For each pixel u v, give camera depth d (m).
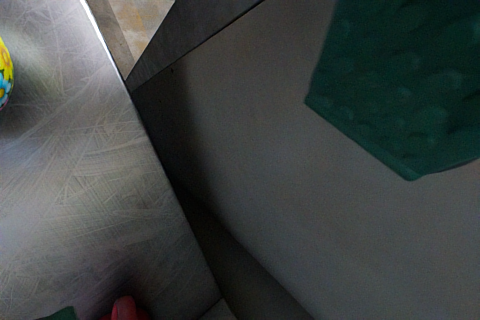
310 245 0.194
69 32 0.156
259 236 0.297
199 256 0.261
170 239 0.234
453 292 0.104
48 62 0.153
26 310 0.174
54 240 0.175
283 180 0.185
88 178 0.179
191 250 0.253
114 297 0.211
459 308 0.105
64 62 0.157
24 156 0.155
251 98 0.172
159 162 0.212
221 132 0.251
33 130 0.155
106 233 0.196
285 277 0.281
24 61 0.146
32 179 0.160
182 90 0.300
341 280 0.177
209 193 0.433
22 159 0.155
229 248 0.400
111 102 0.178
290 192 0.184
